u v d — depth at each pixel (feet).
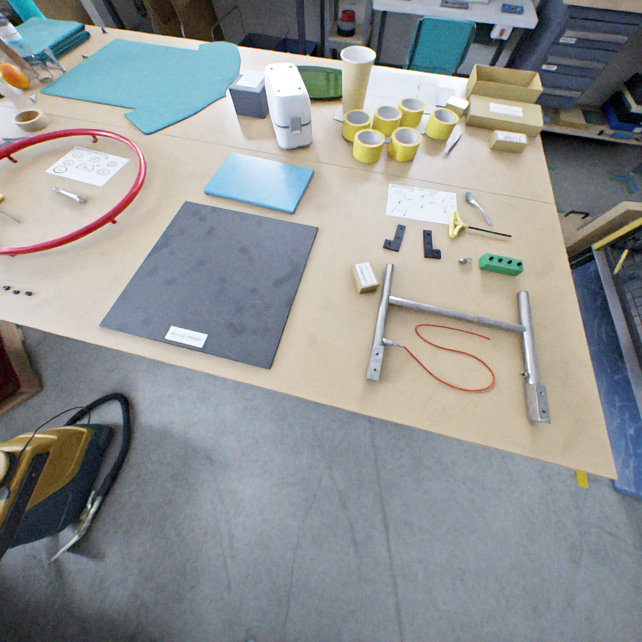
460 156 2.423
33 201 2.045
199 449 3.708
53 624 2.908
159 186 2.153
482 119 2.567
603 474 1.294
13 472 2.598
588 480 3.642
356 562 3.199
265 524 3.345
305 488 3.528
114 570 3.119
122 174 2.209
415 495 3.519
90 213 2.002
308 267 1.819
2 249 1.711
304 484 3.548
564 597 3.099
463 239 1.966
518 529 3.379
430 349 1.568
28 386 3.831
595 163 6.879
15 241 1.865
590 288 4.647
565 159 6.928
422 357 1.544
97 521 3.322
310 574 3.141
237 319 1.608
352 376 1.485
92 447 3.416
